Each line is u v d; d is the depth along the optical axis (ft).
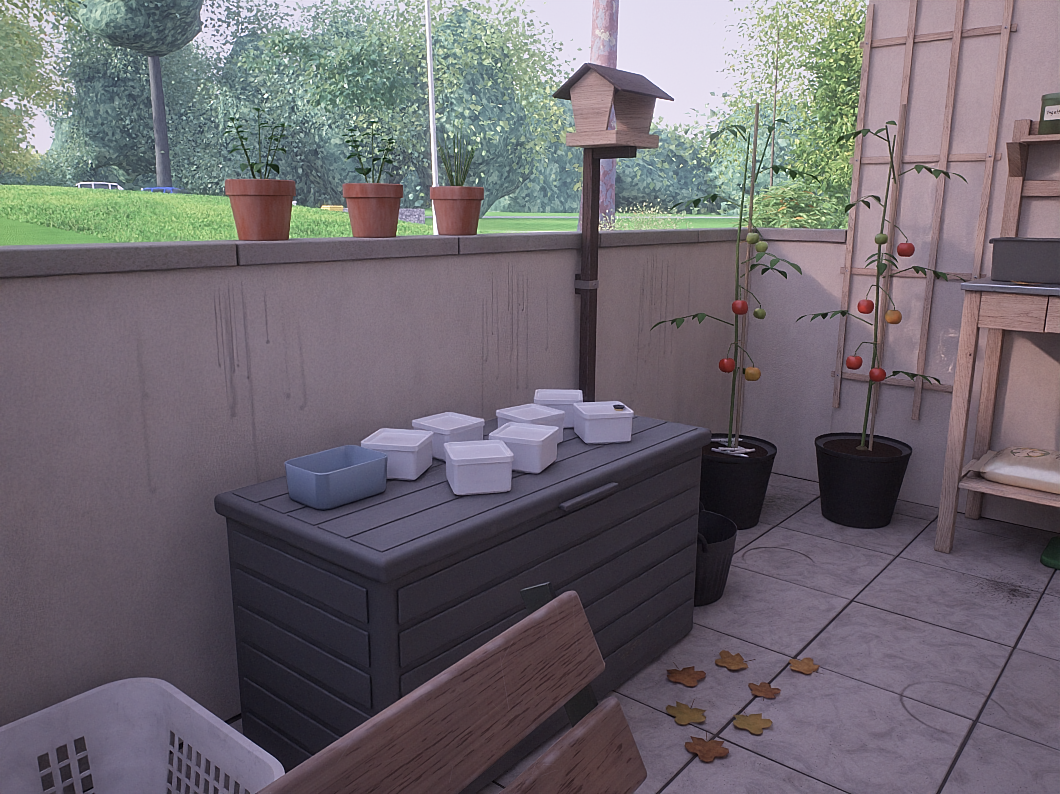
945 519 8.761
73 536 4.861
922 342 9.930
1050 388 9.225
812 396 10.966
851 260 10.310
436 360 6.923
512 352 7.657
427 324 6.786
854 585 8.053
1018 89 8.956
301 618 4.725
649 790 5.183
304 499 4.867
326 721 4.736
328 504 4.796
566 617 1.545
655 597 6.442
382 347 6.455
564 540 5.378
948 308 9.749
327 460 5.201
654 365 9.636
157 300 5.042
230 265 5.310
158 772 4.934
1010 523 9.749
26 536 4.663
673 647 6.886
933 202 9.665
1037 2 8.724
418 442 5.434
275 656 5.011
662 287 9.523
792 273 10.865
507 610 5.022
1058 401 9.197
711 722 5.879
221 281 5.344
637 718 5.919
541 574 5.237
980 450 9.634
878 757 5.513
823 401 10.883
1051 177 8.898
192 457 5.366
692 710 6.000
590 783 1.449
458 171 7.147
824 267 10.588
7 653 4.675
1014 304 8.043
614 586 5.976
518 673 1.409
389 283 6.417
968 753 5.559
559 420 6.148
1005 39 8.901
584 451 6.031
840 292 10.512
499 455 5.158
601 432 6.180
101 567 5.014
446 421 5.966
